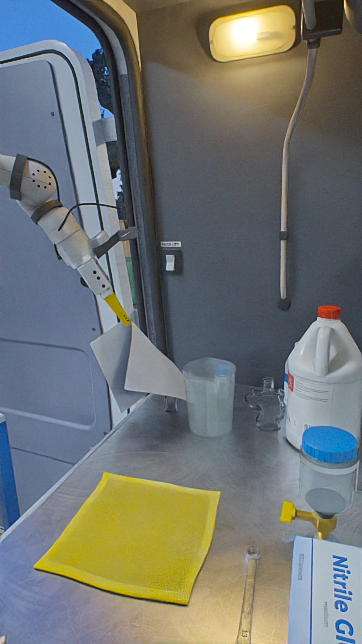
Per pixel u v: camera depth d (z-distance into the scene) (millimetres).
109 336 959
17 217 1431
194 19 938
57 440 1618
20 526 671
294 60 900
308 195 989
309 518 603
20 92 1303
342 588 468
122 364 1001
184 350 1269
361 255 996
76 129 1265
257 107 958
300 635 418
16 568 590
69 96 1248
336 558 509
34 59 1268
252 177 1018
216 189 1059
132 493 735
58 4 831
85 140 1256
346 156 932
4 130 1365
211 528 646
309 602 453
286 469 795
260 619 505
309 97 916
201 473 792
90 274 897
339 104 901
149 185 1100
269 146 979
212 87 976
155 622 505
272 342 1158
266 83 935
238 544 620
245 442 893
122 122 1073
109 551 610
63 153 1291
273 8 862
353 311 1050
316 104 916
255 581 557
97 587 554
